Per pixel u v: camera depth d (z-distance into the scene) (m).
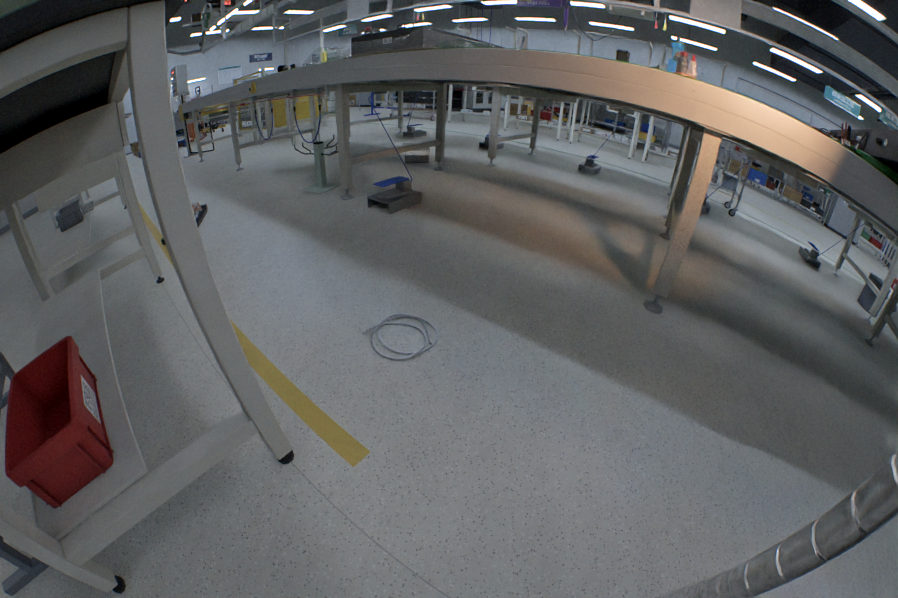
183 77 3.079
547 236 1.535
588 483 0.588
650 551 0.450
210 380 0.757
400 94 3.801
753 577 0.081
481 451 0.658
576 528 0.512
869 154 0.375
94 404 0.399
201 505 0.491
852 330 0.996
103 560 0.314
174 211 0.287
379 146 3.279
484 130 4.688
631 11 1.582
